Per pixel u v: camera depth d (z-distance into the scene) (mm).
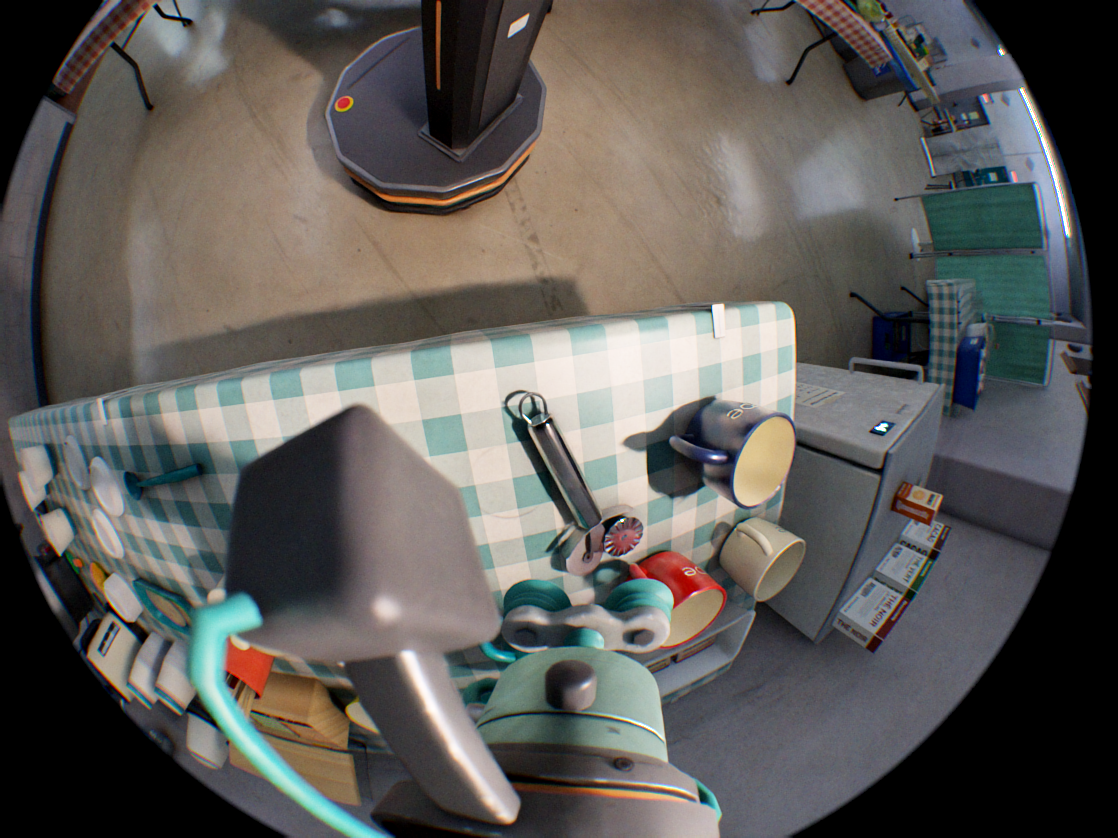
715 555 354
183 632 166
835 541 410
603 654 70
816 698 260
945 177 2726
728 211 1183
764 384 344
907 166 1852
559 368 285
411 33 636
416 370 259
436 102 519
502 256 999
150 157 606
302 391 237
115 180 537
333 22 762
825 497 453
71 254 451
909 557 352
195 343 771
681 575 274
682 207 1130
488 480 278
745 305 337
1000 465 290
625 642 103
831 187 1377
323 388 242
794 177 1284
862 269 1488
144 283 678
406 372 257
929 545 328
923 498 292
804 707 255
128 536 165
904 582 303
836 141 1404
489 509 280
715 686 429
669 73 1089
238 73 686
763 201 1230
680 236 1134
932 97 1297
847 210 1428
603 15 1004
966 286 837
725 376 328
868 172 1529
